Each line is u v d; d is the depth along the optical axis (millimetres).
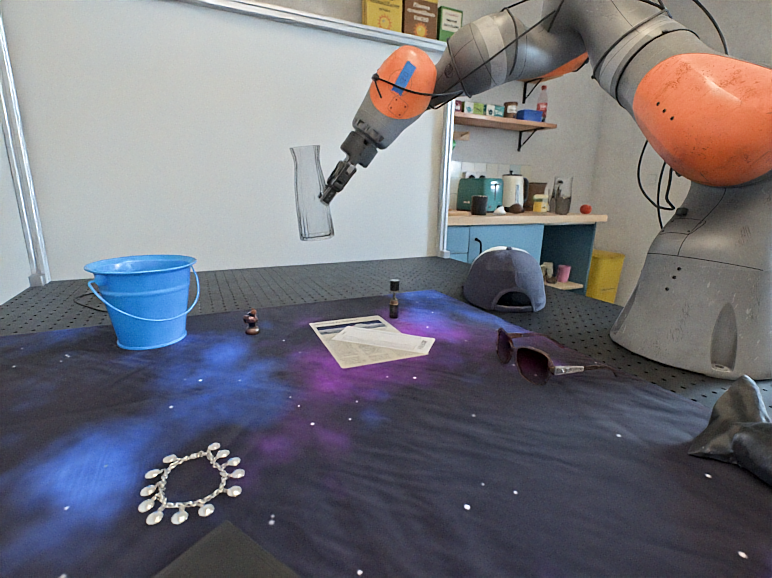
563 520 317
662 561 284
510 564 279
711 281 580
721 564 282
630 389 532
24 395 485
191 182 1145
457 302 928
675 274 613
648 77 622
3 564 271
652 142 618
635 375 579
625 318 717
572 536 303
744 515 326
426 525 310
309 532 301
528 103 2584
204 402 478
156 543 289
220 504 326
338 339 683
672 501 339
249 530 302
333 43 1230
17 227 954
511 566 277
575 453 399
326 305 882
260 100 1176
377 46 1292
